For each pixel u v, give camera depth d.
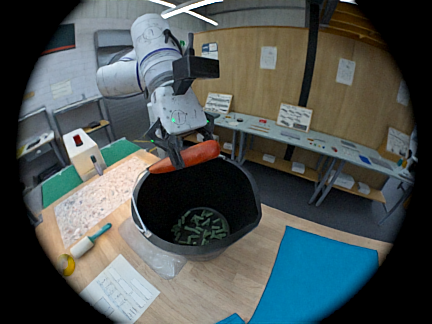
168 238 0.415
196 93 2.411
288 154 2.033
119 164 0.834
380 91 0.970
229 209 0.499
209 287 0.320
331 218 1.344
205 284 0.327
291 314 0.219
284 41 1.365
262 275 0.347
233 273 0.359
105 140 2.501
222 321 0.225
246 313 0.246
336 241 0.398
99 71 0.298
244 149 2.284
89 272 0.278
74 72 1.554
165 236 0.393
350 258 0.320
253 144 2.289
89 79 1.844
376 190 1.314
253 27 1.449
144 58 0.230
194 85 2.353
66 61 1.350
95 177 0.706
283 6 2.556
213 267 0.377
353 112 1.284
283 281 0.317
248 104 2.023
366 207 1.361
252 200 0.332
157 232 0.329
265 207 0.591
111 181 0.691
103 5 1.394
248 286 0.319
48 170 1.457
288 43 1.353
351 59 1.038
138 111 2.987
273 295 0.283
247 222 0.297
